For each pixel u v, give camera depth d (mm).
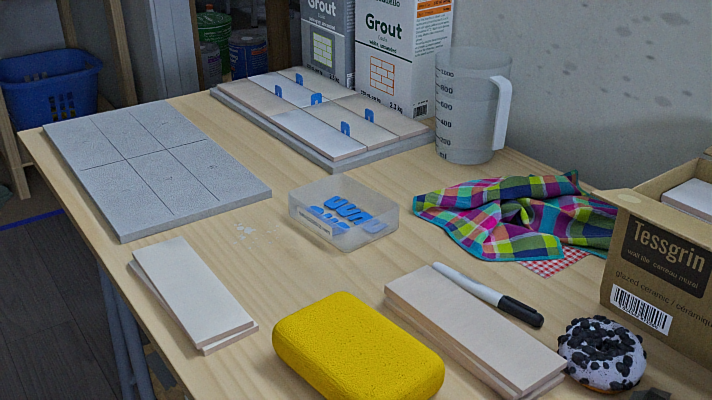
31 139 1065
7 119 2355
